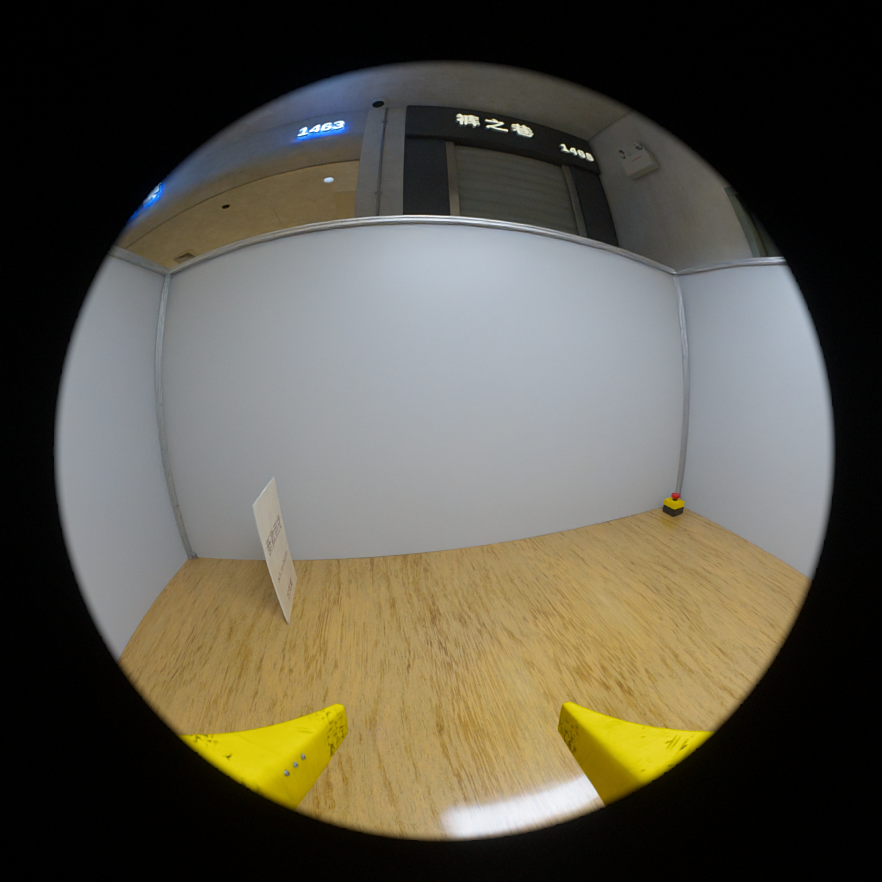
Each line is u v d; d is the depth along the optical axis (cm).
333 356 82.4
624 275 91.6
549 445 98.4
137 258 40.5
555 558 89.5
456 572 86.7
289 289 75.9
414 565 90.9
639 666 43.4
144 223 81.9
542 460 99.0
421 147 111.8
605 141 103.1
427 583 81.9
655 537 91.9
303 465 86.7
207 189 95.4
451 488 95.5
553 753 29.2
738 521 78.4
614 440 102.7
